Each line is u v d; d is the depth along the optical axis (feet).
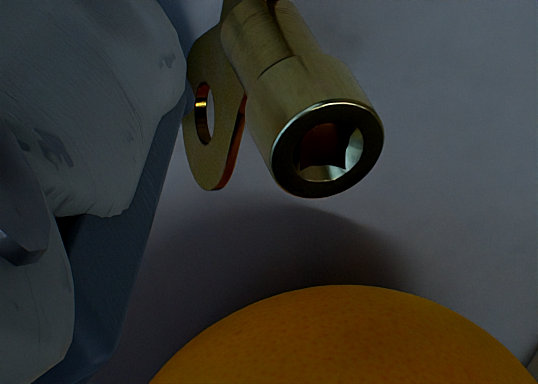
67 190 0.174
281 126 0.527
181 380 0.670
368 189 0.752
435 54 0.718
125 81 0.219
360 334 0.662
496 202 0.787
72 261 0.169
